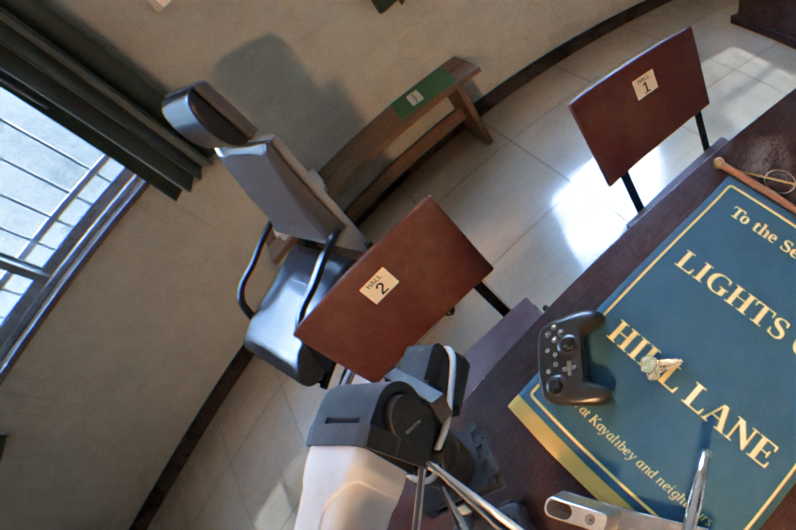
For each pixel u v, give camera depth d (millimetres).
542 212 1608
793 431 554
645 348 599
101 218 558
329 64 1035
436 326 1422
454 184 1695
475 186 1682
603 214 1596
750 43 2085
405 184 1718
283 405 1282
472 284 797
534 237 1562
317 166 1258
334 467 185
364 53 1133
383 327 677
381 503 205
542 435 552
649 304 625
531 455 541
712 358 594
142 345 808
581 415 563
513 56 1781
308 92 1030
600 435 553
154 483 980
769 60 2012
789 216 674
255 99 856
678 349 599
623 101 790
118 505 812
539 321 617
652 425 558
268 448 1204
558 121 1827
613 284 639
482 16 1466
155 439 952
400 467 228
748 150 746
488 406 567
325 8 875
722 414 564
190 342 1017
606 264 653
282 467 1179
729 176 706
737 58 2016
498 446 545
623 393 575
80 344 577
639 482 530
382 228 1617
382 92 1325
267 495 1126
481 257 779
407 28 1216
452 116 1580
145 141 533
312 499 170
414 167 1732
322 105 1118
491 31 1567
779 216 676
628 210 1601
